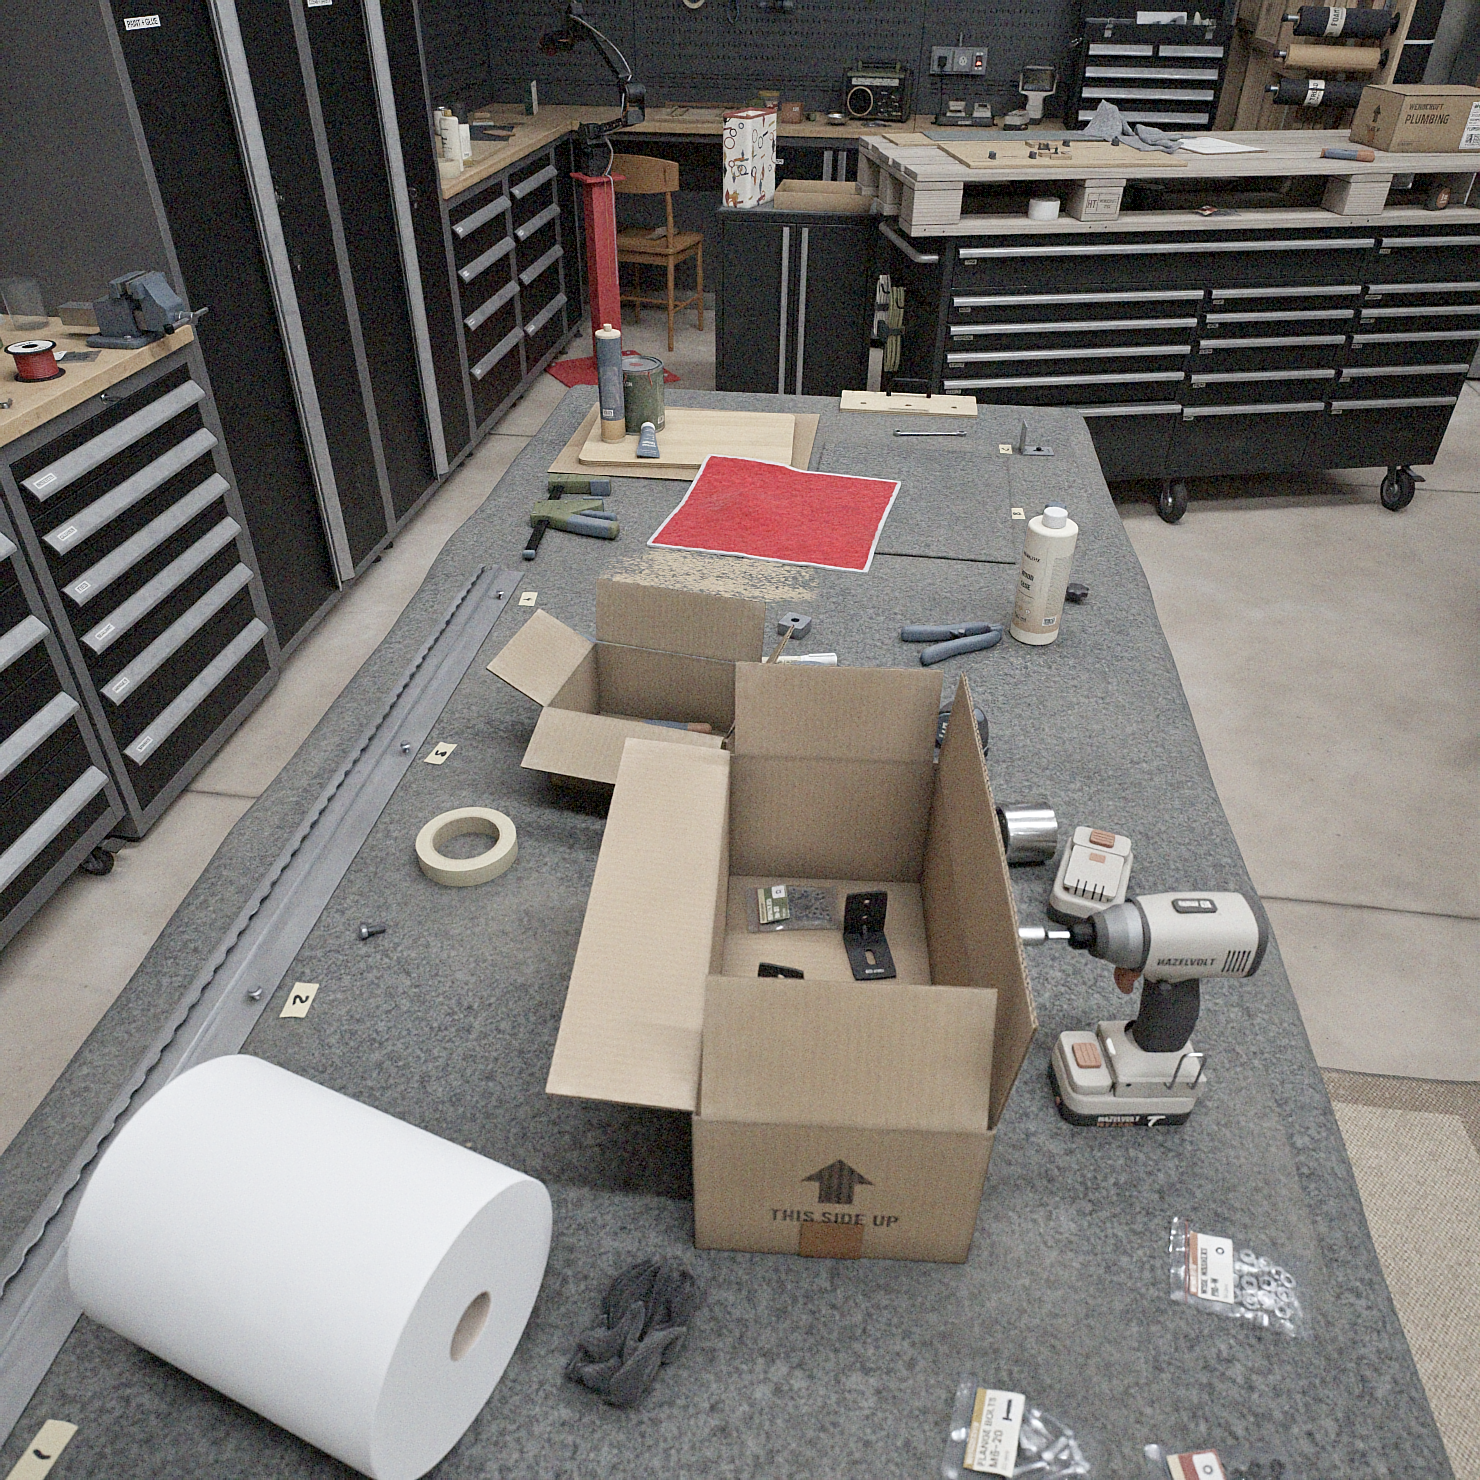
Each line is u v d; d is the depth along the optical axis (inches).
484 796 55.03
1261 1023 43.90
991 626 66.91
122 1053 42.41
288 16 110.24
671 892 39.23
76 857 90.78
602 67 214.16
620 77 169.65
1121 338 139.13
